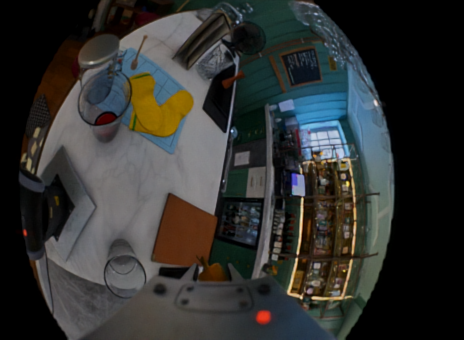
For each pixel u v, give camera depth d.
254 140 1.834
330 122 1.235
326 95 0.925
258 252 1.234
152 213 0.269
